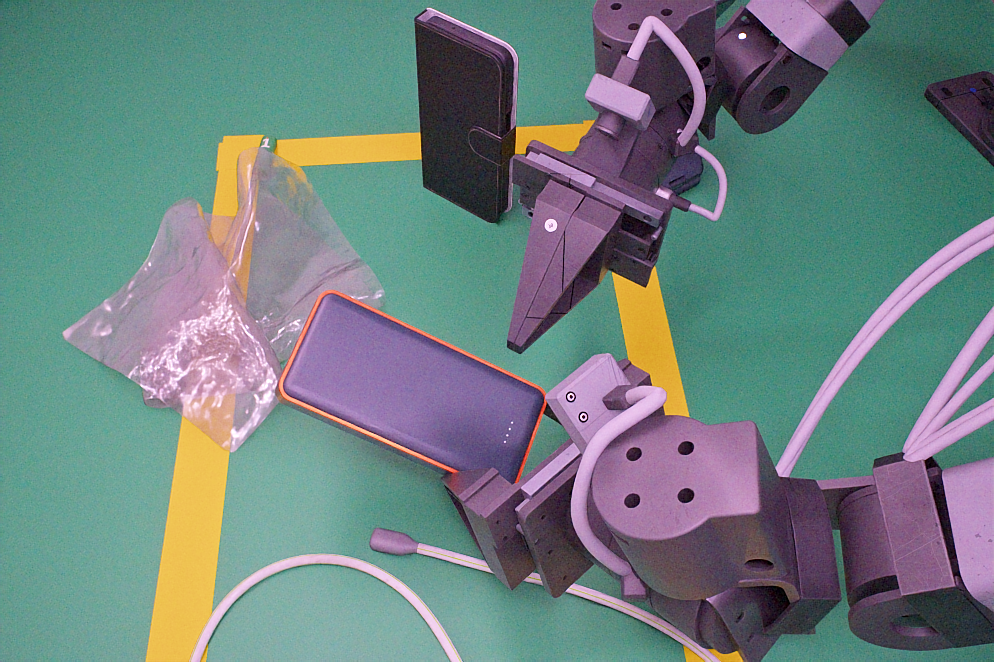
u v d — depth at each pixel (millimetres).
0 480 689
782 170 901
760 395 744
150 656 614
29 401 731
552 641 623
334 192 874
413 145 914
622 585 478
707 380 752
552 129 931
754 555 408
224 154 902
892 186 889
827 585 437
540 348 769
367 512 678
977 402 743
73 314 783
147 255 824
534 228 614
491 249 834
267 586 643
